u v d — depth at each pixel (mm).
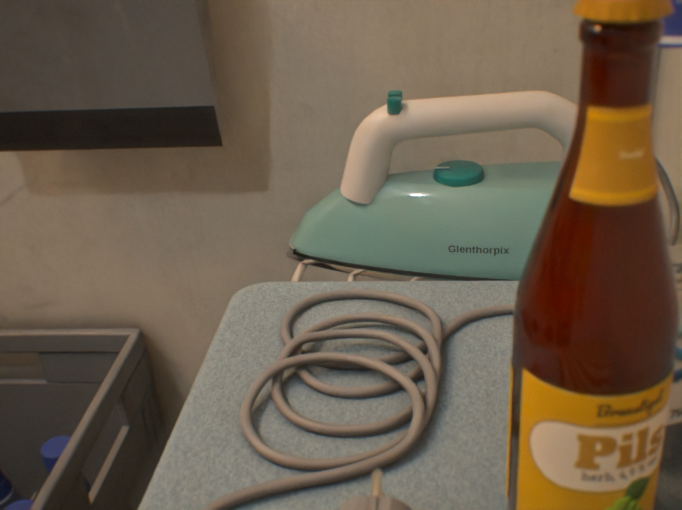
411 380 490
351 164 650
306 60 744
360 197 655
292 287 629
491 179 649
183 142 743
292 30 733
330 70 747
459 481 432
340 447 461
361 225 661
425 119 623
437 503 419
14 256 876
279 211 819
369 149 637
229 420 489
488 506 415
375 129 631
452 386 505
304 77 752
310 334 535
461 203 633
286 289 626
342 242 673
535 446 345
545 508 355
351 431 466
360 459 443
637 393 318
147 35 680
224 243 843
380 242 659
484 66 731
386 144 636
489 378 510
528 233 621
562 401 325
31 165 823
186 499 432
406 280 660
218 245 845
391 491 428
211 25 738
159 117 728
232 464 454
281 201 814
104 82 711
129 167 813
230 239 840
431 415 475
